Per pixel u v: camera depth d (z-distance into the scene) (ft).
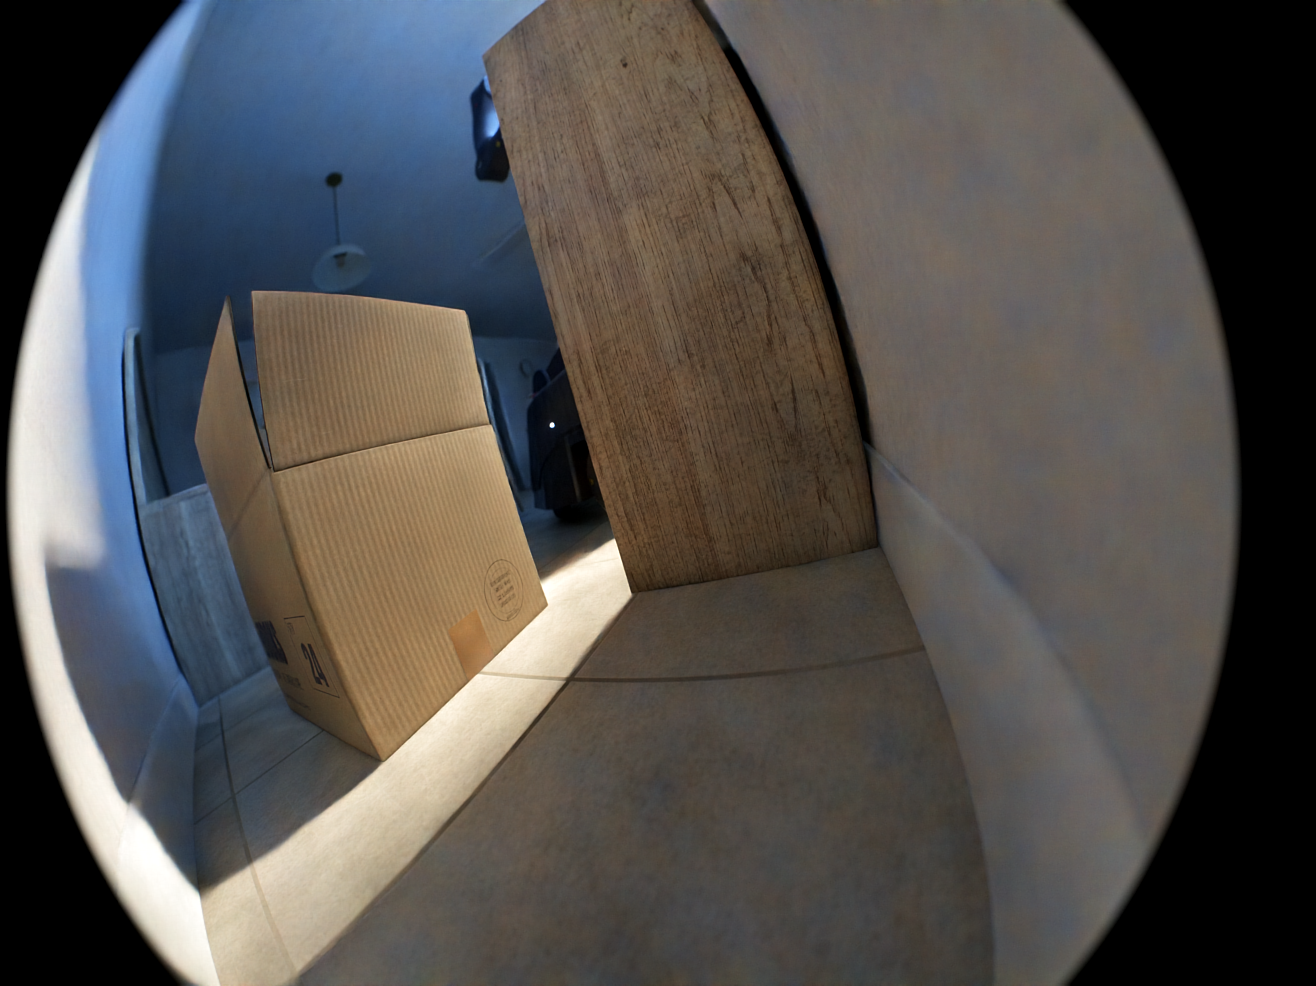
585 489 3.389
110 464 0.835
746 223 1.040
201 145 2.371
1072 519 0.175
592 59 1.057
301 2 1.628
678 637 1.098
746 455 1.228
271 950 0.228
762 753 0.593
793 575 1.178
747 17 0.558
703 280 1.147
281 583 0.875
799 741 0.581
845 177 0.547
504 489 1.642
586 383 1.420
